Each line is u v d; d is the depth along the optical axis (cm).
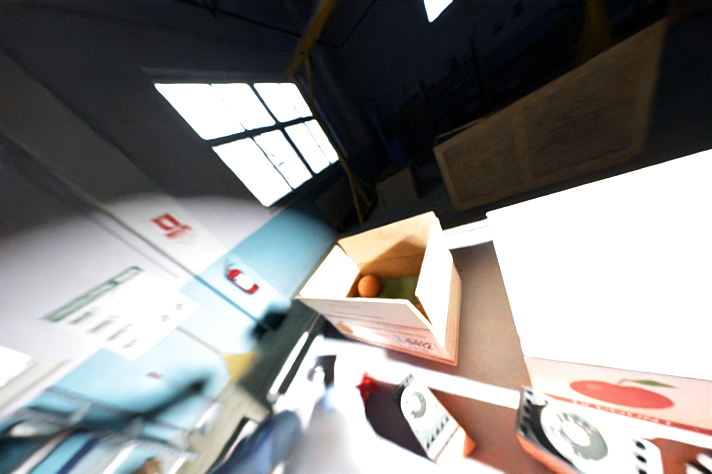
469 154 162.5
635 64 103.6
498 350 29.4
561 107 124.3
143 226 172.5
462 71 513.9
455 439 20.5
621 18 355.5
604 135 125.0
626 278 18.3
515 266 25.7
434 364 33.2
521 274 24.4
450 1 451.4
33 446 125.5
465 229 55.1
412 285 47.0
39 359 140.5
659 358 13.9
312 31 259.4
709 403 13.7
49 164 141.1
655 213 21.0
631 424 18.7
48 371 136.4
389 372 36.7
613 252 20.5
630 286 17.7
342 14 530.2
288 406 10.3
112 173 164.6
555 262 23.1
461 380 29.2
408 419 21.7
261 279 246.1
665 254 17.9
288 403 42.2
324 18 246.0
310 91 309.6
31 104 140.5
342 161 369.7
